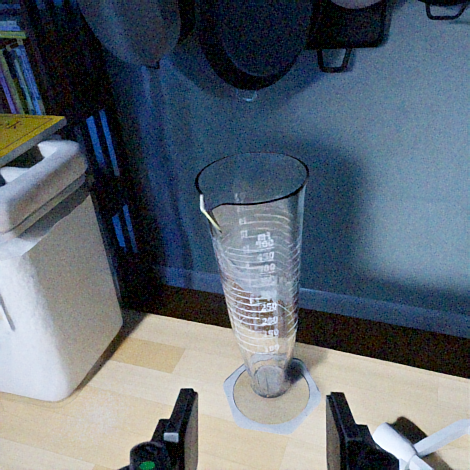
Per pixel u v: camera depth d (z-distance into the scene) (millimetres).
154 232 2137
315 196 1778
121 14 1432
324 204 1782
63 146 536
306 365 583
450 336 1855
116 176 2017
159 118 1841
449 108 1486
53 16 1557
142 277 2164
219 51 1426
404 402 534
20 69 1610
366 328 1919
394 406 531
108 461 513
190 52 1672
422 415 520
